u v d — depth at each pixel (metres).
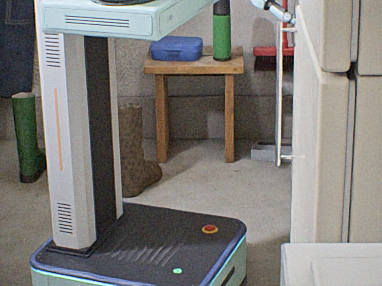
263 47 4.014
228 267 2.692
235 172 3.863
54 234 2.697
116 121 2.758
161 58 3.848
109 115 2.705
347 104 1.546
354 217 1.619
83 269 2.596
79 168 2.583
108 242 2.745
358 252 1.305
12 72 4.054
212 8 4.021
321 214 1.619
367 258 1.247
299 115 1.961
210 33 4.064
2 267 3.141
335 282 1.190
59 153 2.570
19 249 3.262
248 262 3.150
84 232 2.659
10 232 3.385
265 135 4.206
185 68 3.784
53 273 2.603
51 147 2.573
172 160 3.995
